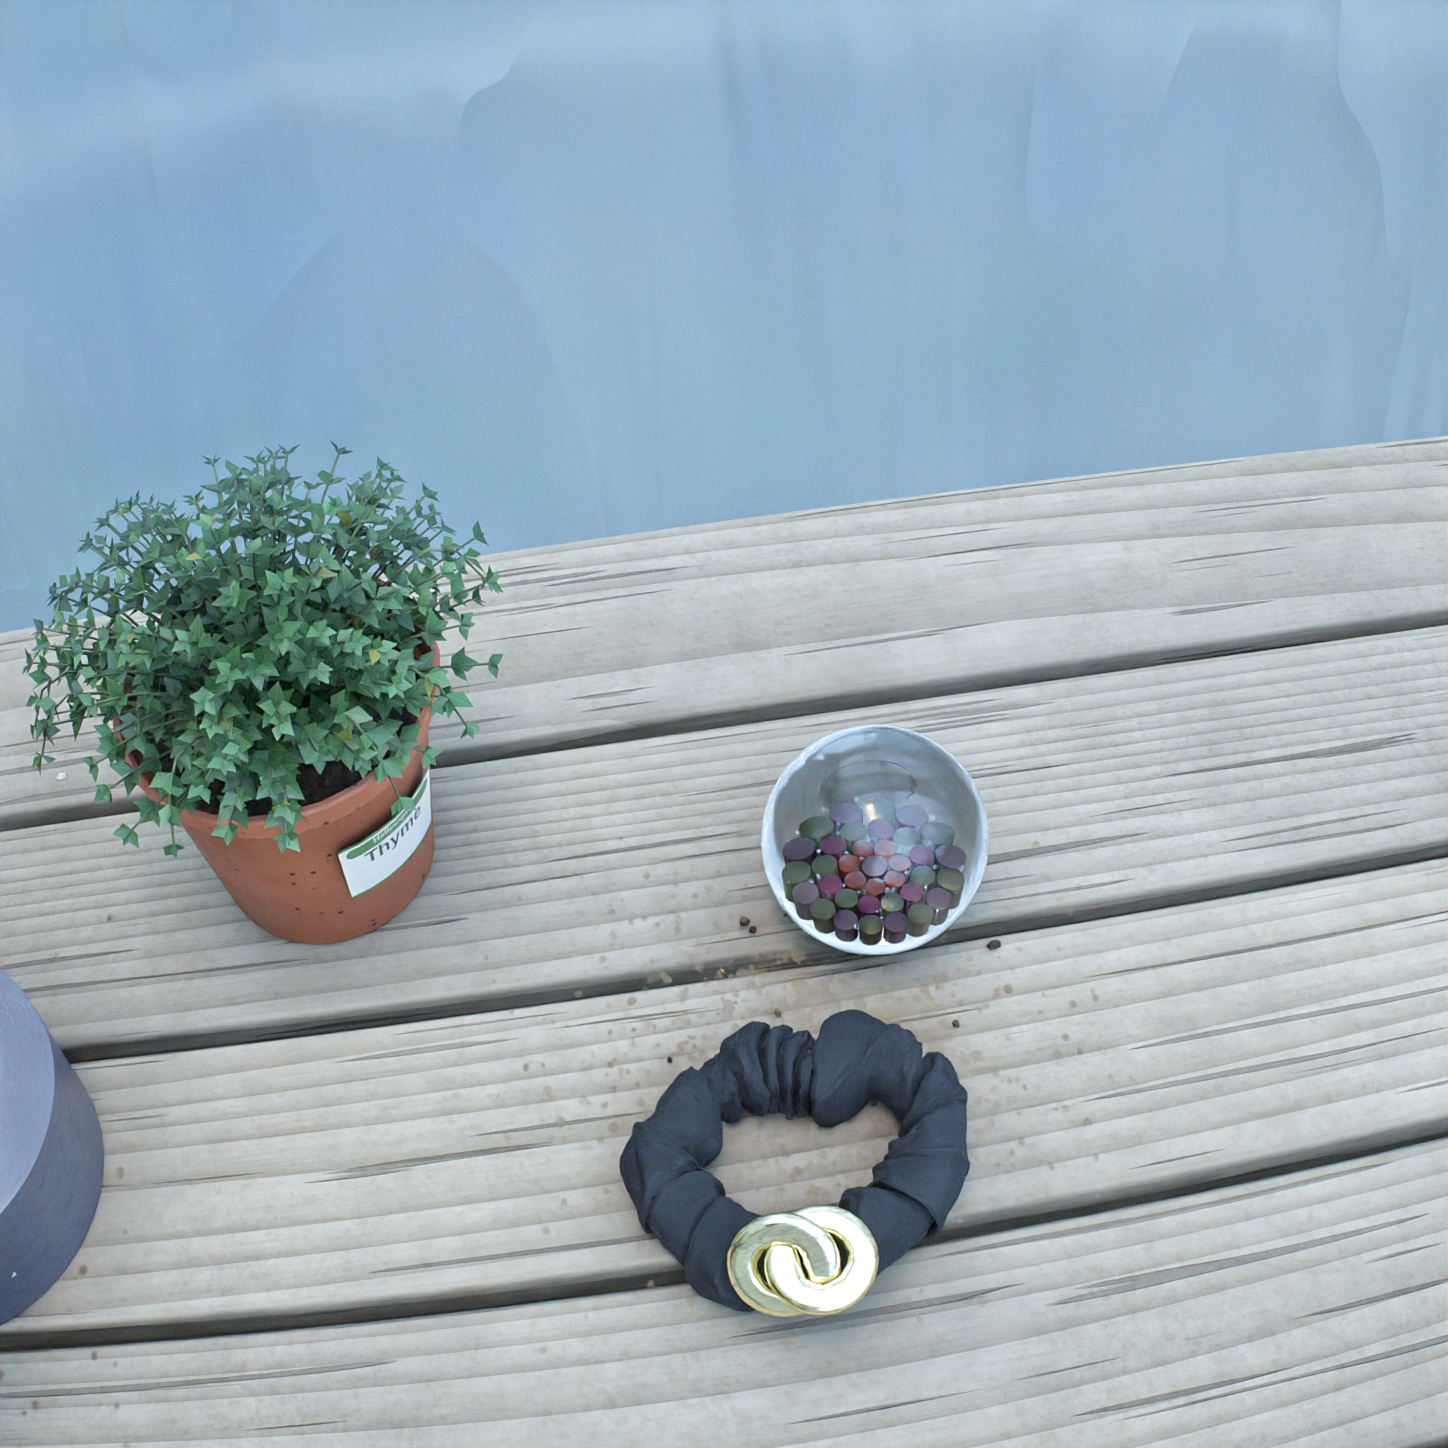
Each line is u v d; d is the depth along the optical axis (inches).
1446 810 25.06
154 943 24.91
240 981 24.46
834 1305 19.93
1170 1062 22.92
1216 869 24.71
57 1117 21.25
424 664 22.04
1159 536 28.69
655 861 25.35
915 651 27.45
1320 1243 21.17
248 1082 23.48
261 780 20.74
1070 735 26.31
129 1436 20.40
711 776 26.21
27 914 25.32
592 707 27.12
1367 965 23.58
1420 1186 21.51
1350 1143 22.17
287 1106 23.23
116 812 26.84
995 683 27.36
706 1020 23.75
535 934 24.71
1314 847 24.83
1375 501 28.99
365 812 22.64
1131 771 25.84
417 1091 23.30
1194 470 29.60
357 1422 20.50
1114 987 23.67
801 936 24.47
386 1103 23.21
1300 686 26.63
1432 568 28.00
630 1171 21.63
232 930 24.99
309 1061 23.64
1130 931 24.19
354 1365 20.96
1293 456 29.73
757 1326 21.08
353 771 22.56
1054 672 27.36
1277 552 28.36
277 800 20.62
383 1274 21.71
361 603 21.48
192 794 20.12
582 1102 23.09
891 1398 20.40
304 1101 23.27
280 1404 20.66
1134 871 24.78
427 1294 21.62
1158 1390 20.19
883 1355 20.75
